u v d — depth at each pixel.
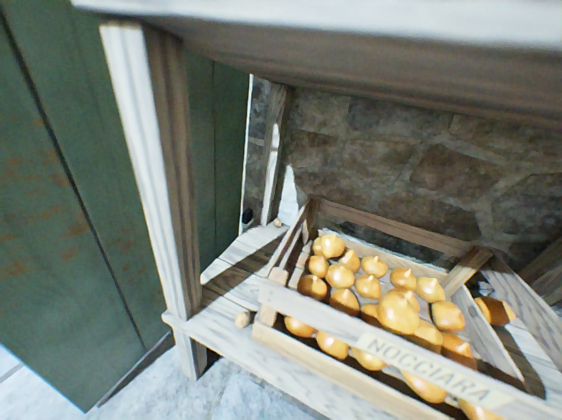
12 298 0.243
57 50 0.205
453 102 0.251
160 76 0.166
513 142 0.392
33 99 0.203
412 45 0.096
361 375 0.273
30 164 0.217
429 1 0.080
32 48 0.191
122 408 0.439
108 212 0.307
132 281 0.394
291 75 0.285
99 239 0.311
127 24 0.143
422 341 0.334
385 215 0.554
